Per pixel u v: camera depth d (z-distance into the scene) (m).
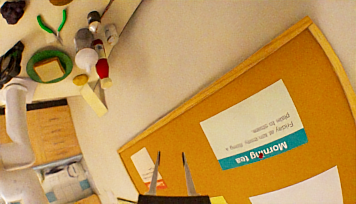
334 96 0.147
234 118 0.269
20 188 0.168
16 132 0.248
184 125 0.350
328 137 0.156
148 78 0.429
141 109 0.469
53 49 0.328
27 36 0.220
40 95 0.446
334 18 0.126
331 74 0.147
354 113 0.118
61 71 0.398
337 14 0.120
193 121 0.332
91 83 0.625
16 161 0.212
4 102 0.294
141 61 0.442
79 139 1.386
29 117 1.075
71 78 0.504
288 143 0.205
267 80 0.223
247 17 0.234
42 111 1.247
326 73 0.153
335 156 0.144
